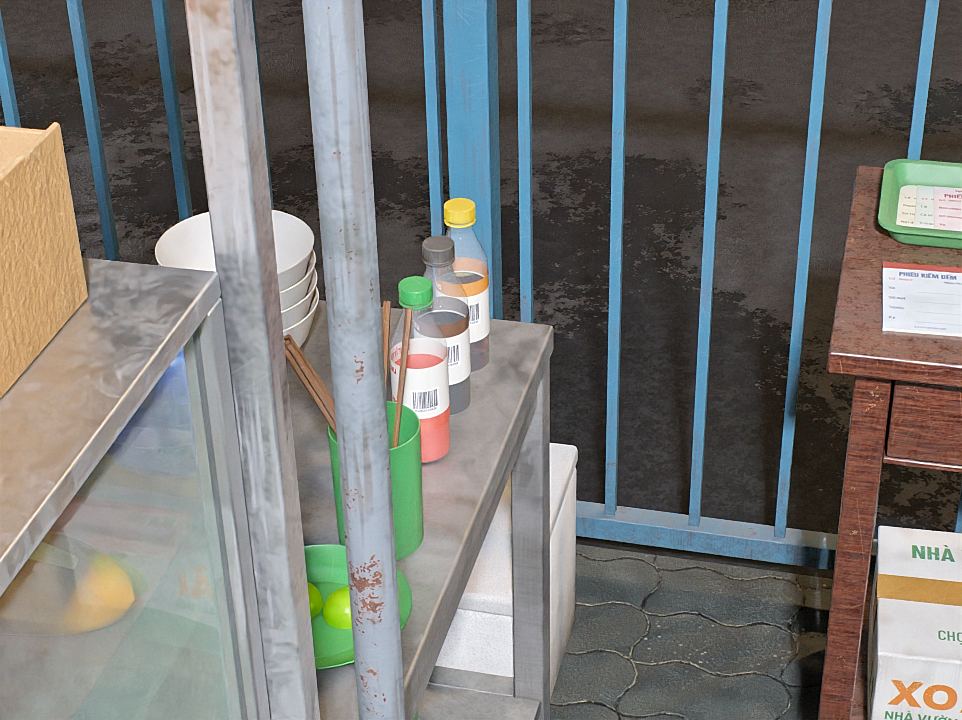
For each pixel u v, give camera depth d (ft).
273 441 3.152
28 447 2.524
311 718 3.548
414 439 5.259
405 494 5.319
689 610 8.904
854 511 6.602
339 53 3.147
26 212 2.640
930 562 7.535
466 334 5.965
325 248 3.384
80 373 2.688
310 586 5.222
